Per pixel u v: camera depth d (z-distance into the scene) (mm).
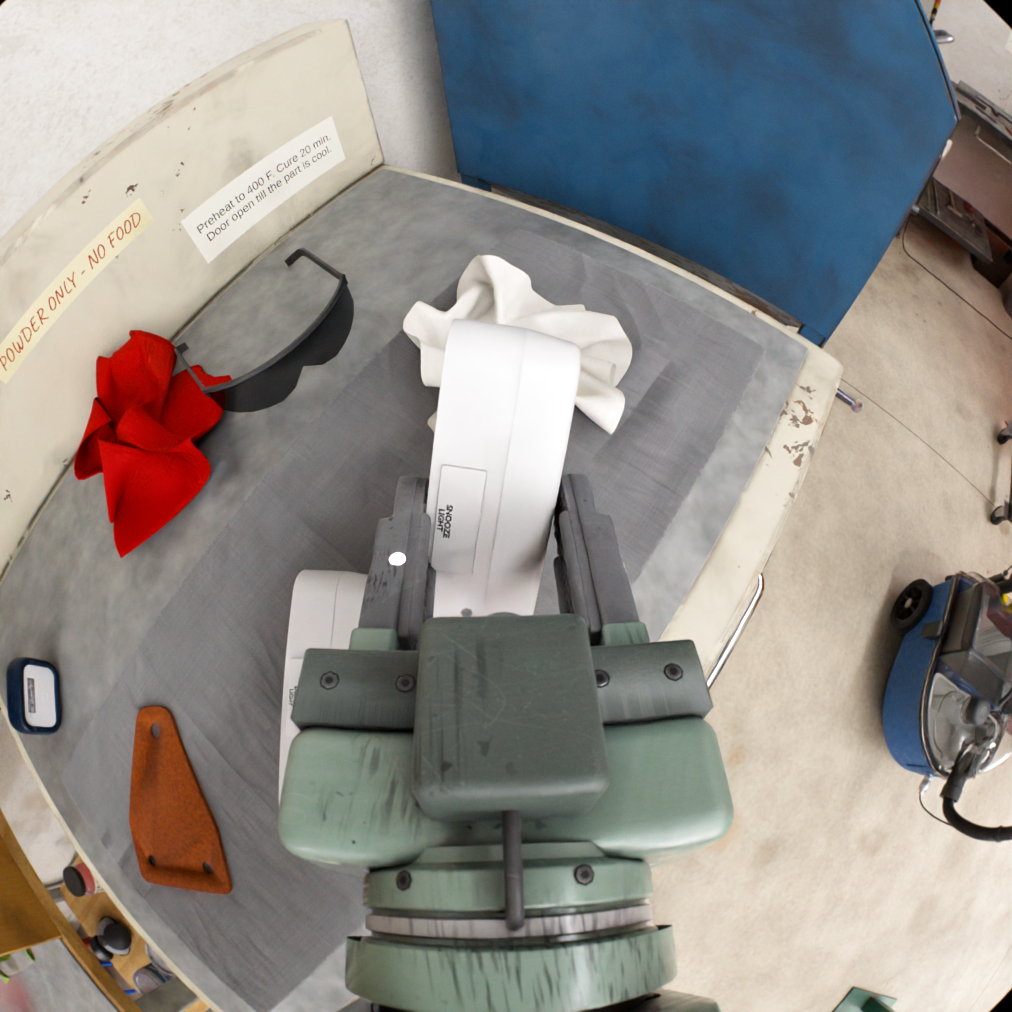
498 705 76
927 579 1105
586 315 325
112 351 356
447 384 151
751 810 956
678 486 309
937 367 1375
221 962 204
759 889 868
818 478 1256
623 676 103
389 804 81
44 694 265
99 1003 178
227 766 262
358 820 78
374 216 443
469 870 67
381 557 144
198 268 389
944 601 868
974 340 1421
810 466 1272
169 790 251
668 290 374
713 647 275
